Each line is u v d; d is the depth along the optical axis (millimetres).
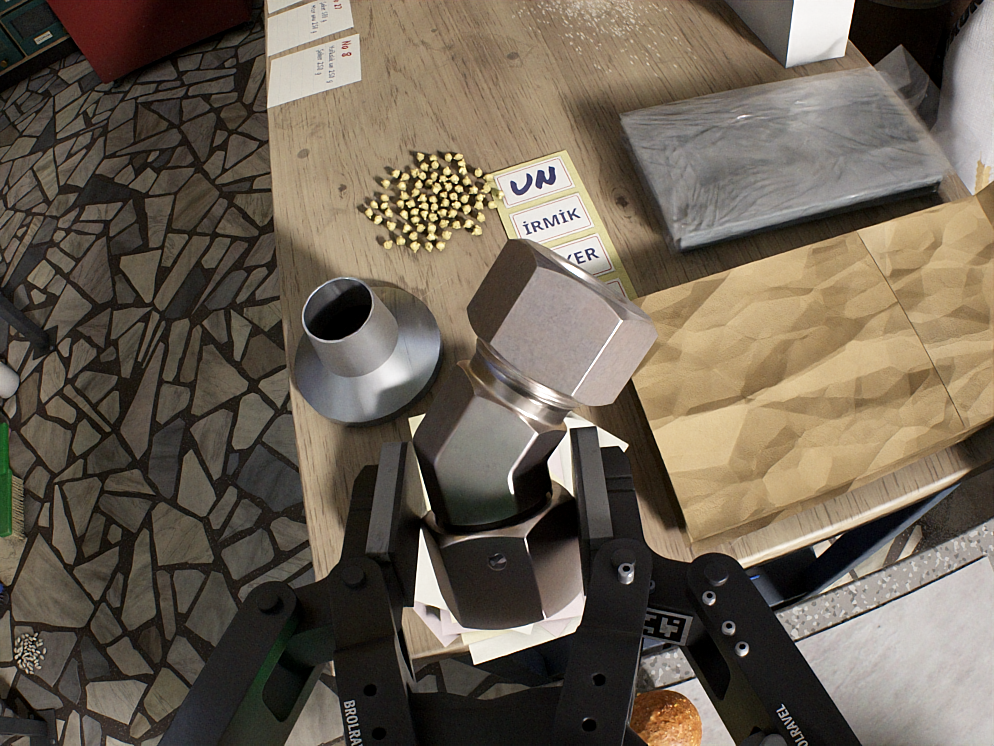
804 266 399
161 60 2144
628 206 474
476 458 164
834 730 106
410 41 602
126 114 2033
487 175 501
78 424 1504
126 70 2065
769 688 116
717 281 405
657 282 444
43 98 2245
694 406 374
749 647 123
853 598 335
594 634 125
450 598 176
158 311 1608
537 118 528
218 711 124
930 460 358
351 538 162
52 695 1212
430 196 510
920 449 337
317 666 153
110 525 1370
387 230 502
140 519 1363
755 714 117
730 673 125
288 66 620
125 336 1594
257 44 2050
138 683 1202
